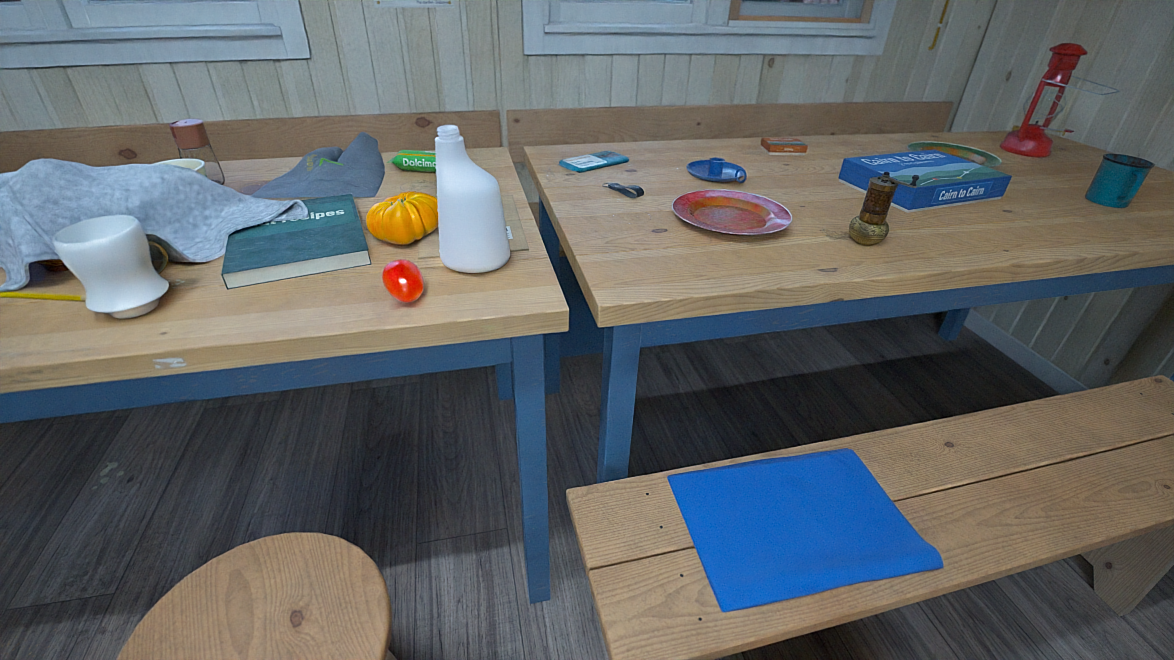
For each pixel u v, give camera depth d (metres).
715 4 1.666
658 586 0.713
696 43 1.665
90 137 1.427
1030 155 1.381
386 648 0.643
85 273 0.613
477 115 1.626
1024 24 1.730
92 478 1.373
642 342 0.819
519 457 0.888
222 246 0.816
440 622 1.101
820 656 1.061
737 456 1.497
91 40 1.325
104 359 0.604
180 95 1.442
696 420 1.612
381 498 1.352
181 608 0.659
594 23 1.610
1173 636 1.093
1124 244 0.935
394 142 1.615
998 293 0.941
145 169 0.795
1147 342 1.499
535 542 1.021
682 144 1.374
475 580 1.179
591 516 0.802
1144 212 1.074
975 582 0.742
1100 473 0.888
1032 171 1.279
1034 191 1.157
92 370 0.608
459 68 1.564
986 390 1.757
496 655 1.051
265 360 0.652
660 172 1.184
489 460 1.465
